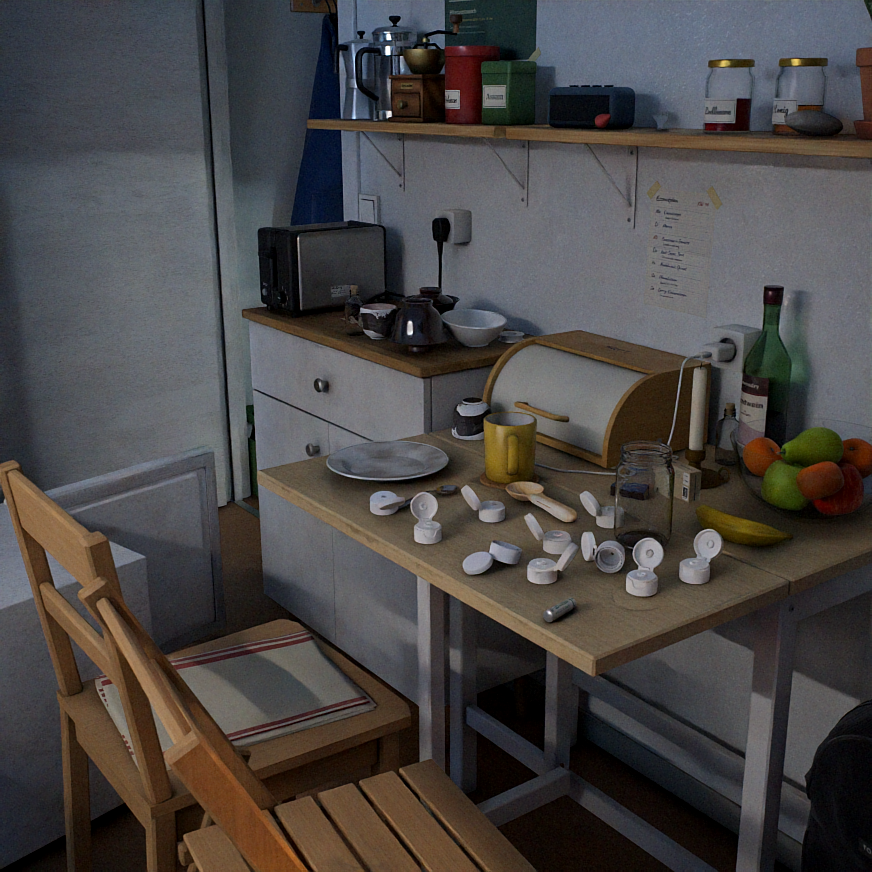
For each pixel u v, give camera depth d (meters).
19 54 3.073
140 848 2.092
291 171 3.834
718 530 1.562
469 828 1.424
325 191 3.706
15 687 1.949
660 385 1.873
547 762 1.942
